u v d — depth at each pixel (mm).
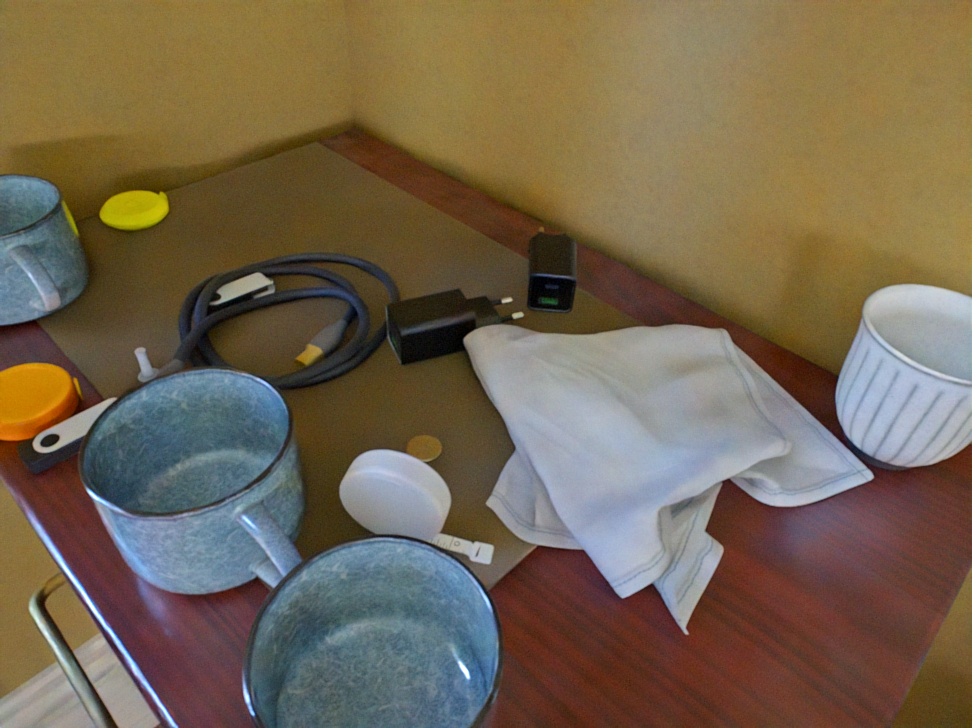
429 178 638
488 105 608
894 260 429
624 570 326
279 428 350
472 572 265
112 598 321
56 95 543
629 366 422
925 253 415
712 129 473
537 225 585
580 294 511
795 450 407
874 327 395
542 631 318
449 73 624
